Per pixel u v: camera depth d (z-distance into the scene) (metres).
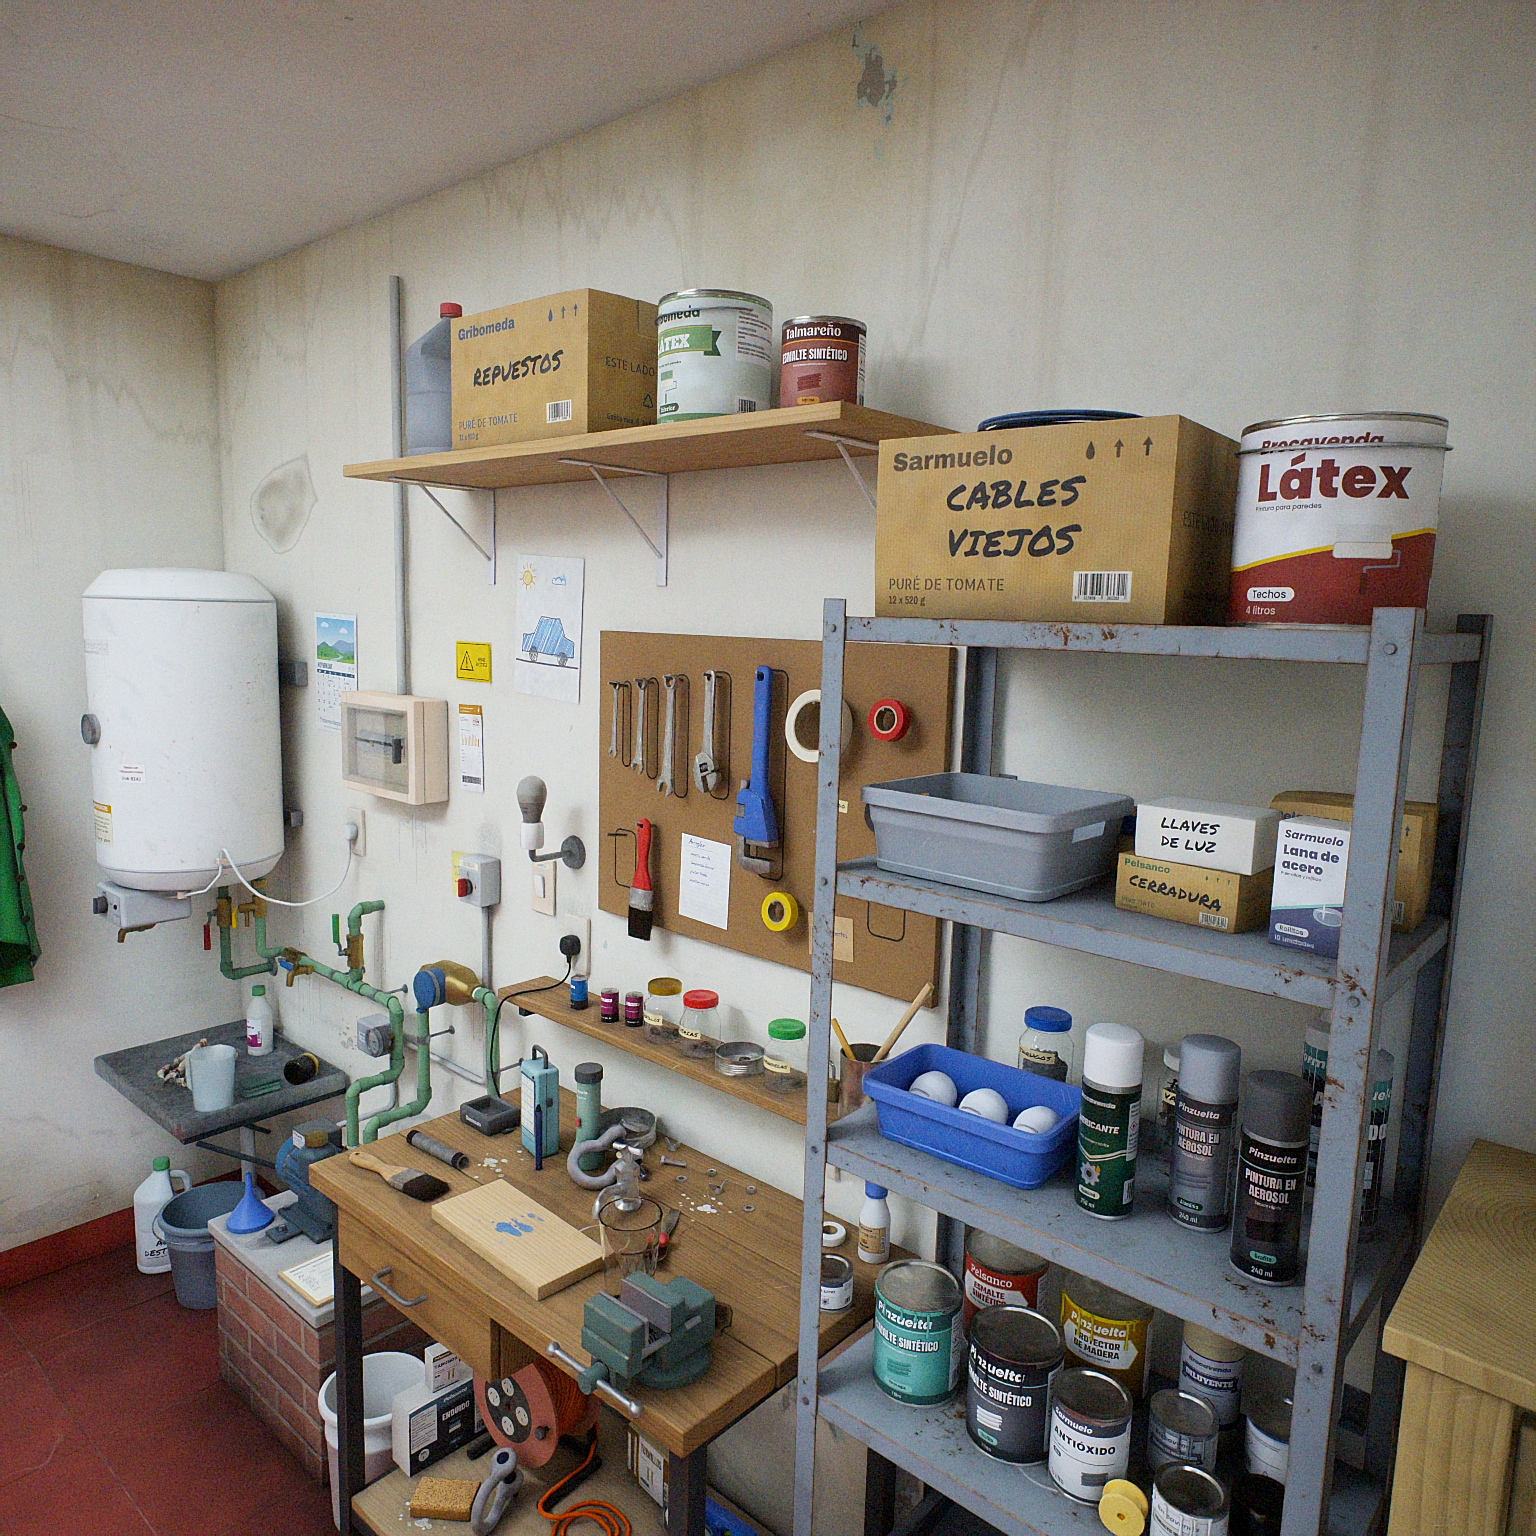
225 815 2.722
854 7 1.590
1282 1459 1.260
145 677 2.608
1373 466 0.993
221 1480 2.348
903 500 1.256
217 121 2.031
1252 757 1.347
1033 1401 1.291
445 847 2.544
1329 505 1.008
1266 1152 1.079
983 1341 1.324
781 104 1.732
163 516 3.045
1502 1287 0.893
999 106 1.493
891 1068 1.425
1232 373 1.325
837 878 1.319
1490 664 1.179
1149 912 1.157
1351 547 1.005
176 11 1.655
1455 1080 1.234
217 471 3.137
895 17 1.586
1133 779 1.449
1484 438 1.165
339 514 2.730
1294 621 1.034
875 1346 1.433
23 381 2.771
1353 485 0.999
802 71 1.701
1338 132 1.230
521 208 2.170
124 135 2.106
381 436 2.574
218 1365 2.698
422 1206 1.828
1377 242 1.215
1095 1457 1.237
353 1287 1.987
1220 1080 1.162
